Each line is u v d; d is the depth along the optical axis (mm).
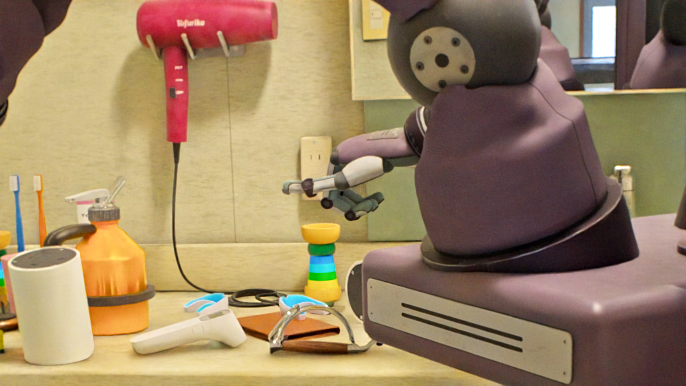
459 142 1052
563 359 970
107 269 1924
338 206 1689
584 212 1072
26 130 2249
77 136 2238
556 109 1059
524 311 1004
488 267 1068
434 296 1103
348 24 2130
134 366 1768
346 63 2144
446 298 1090
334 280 2128
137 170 2235
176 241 2252
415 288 1129
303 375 1714
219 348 1850
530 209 1054
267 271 2221
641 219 1316
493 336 1040
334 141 2174
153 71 2194
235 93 2181
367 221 2184
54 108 2233
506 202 1053
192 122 2203
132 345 1818
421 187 1090
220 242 2241
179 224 2245
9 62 1248
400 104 2133
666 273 1042
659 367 972
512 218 1056
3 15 1239
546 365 988
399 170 2157
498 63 1029
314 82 2158
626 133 2090
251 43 2159
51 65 2217
